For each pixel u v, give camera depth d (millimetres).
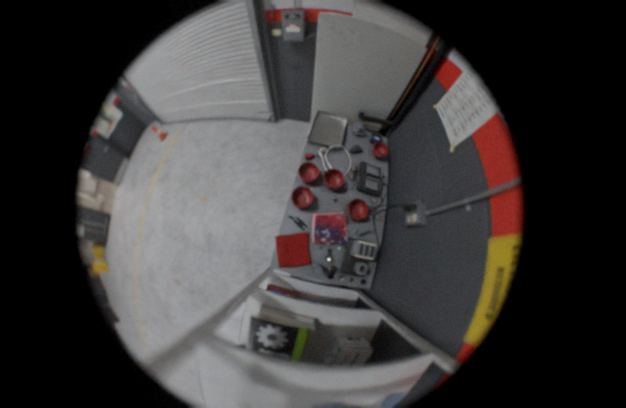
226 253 1613
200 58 818
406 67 391
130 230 1650
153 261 1549
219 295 1494
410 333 270
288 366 156
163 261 1559
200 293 1486
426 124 491
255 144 1926
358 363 327
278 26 585
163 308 1373
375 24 218
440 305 256
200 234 1659
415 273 450
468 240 234
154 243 1615
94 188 1821
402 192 715
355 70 565
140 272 1482
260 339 375
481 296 118
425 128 504
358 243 648
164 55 524
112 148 1319
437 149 427
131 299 1308
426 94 436
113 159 1410
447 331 170
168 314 1357
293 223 786
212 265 1577
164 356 66
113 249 1526
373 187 764
